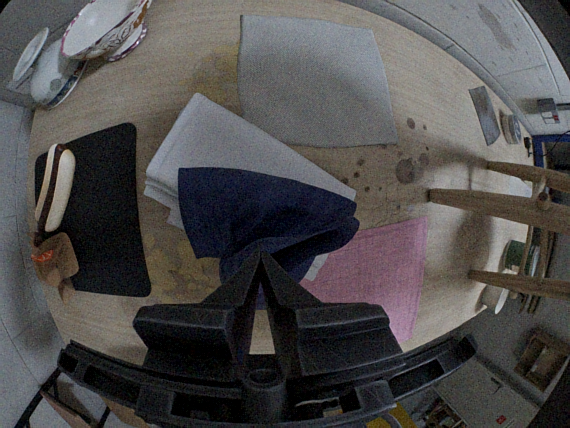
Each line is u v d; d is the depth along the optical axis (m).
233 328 0.055
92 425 0.326
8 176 0.222
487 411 0.699
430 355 0.055
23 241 0.325
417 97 0.270
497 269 0.410
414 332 0.355
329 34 0.229
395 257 0.305
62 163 0.153
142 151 0.220
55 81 0.119
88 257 0.219
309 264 0.230
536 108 0.232
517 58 0.132
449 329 0.392
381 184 0.282
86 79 0.171
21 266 0.299
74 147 0.188
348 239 0.193
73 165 0.175
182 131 0.164
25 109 0.223
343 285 0.295
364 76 0.250
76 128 0.186
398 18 0.234
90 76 0.172
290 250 0.178
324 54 0.235
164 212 0.239
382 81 0.255
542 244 0.120
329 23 0.225
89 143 0.194
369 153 0.271
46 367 0.265
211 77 0.218
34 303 0.334
